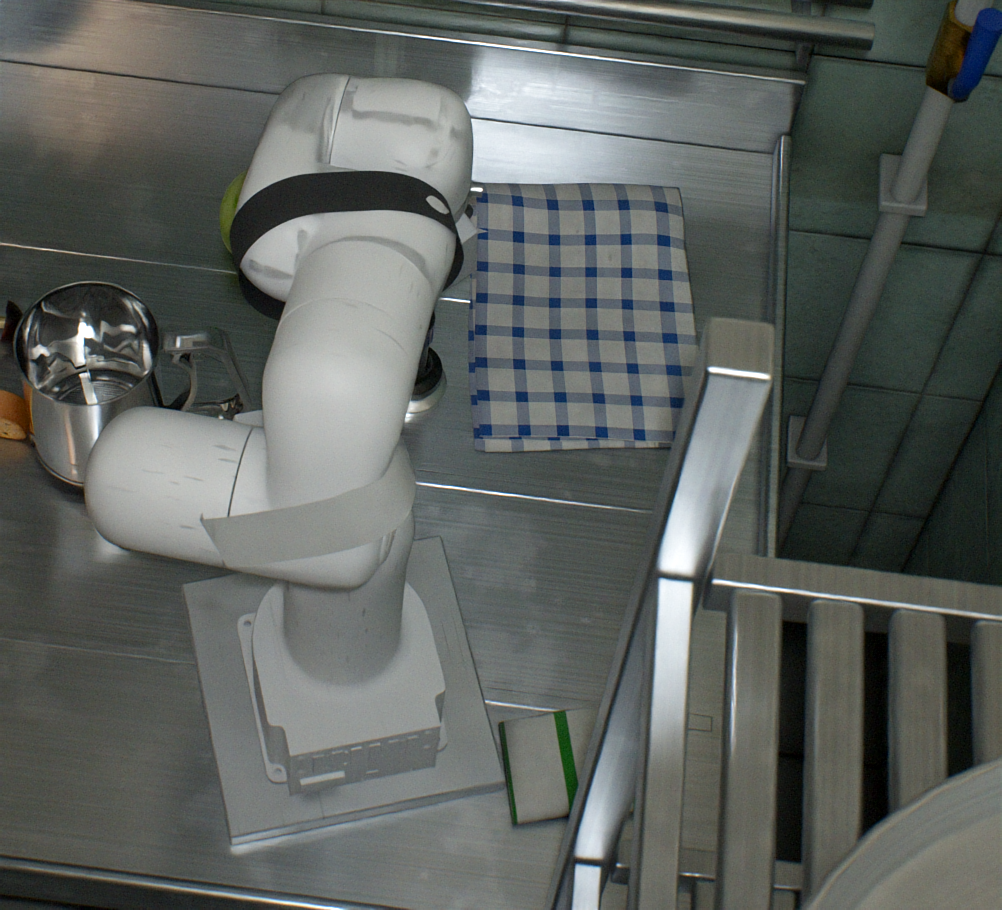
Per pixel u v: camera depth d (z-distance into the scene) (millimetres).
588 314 1898
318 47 1963
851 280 2171
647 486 1816
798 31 1468
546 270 1920
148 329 1750
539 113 2000
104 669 1711
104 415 1696
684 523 920
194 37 1972
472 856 1642
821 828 899
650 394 1854
